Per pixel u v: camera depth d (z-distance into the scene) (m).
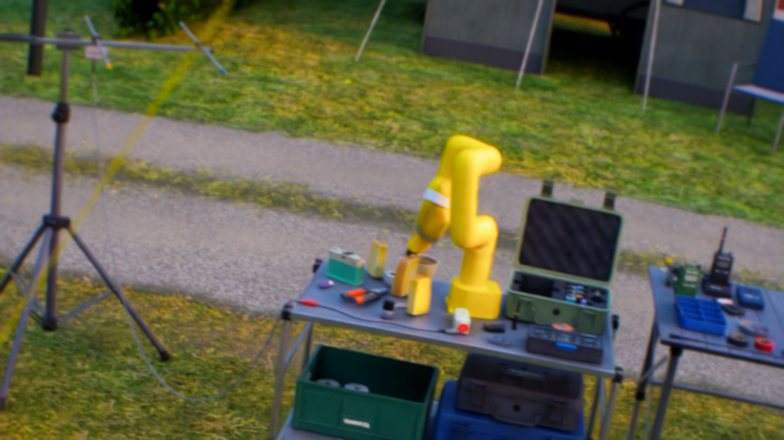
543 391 3.668
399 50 12.024
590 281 3.856
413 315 3.635
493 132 9.065
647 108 11.097
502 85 11.077
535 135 9.181
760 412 4.967
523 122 9.580
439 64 11.612
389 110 9.245
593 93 11.371
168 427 4.120
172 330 4.874
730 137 10.551
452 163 3.602
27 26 10.700
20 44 9.965
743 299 3.768
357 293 3.683
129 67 9.489
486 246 3.639
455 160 3.493
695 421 4.787
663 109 11.302
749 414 4.919
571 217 3.847
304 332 3.930
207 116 8.328
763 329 3.596
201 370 4.572
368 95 9.708
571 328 3.614
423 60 11.648
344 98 9.442
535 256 3.880
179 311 5.048
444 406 3.748
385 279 3.842
